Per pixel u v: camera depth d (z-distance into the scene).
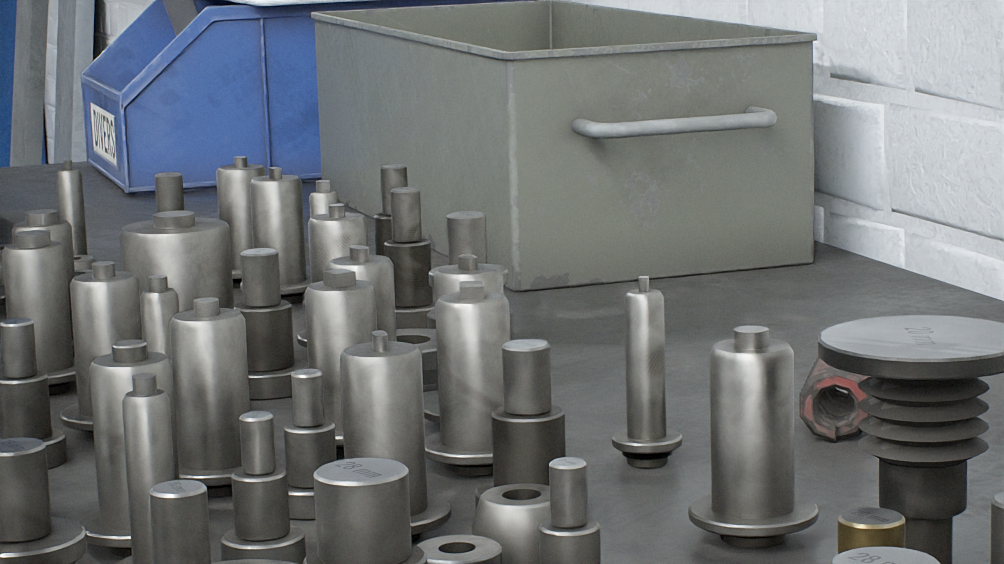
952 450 0.714
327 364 0.910
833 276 1.284
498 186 1.275
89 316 0.944
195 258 1.069
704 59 1.278
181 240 1.065
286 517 0.774
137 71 1.887
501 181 1.269
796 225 1.316
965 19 1.228
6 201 1.701
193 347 0.852
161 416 0.731
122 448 0.779
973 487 0.846
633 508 0.833
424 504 0.797
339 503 0.628
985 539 0.781
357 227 1.093
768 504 0.773
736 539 0.781
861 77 1.352
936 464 0.713
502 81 1.251
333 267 0.967
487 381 0.874
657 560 0.770
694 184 1.290
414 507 0.791
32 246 1.037
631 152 1.273
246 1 1.697
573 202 1.267
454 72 1.336
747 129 1.295
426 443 0.891
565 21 1.694
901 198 1.317
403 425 0.783
